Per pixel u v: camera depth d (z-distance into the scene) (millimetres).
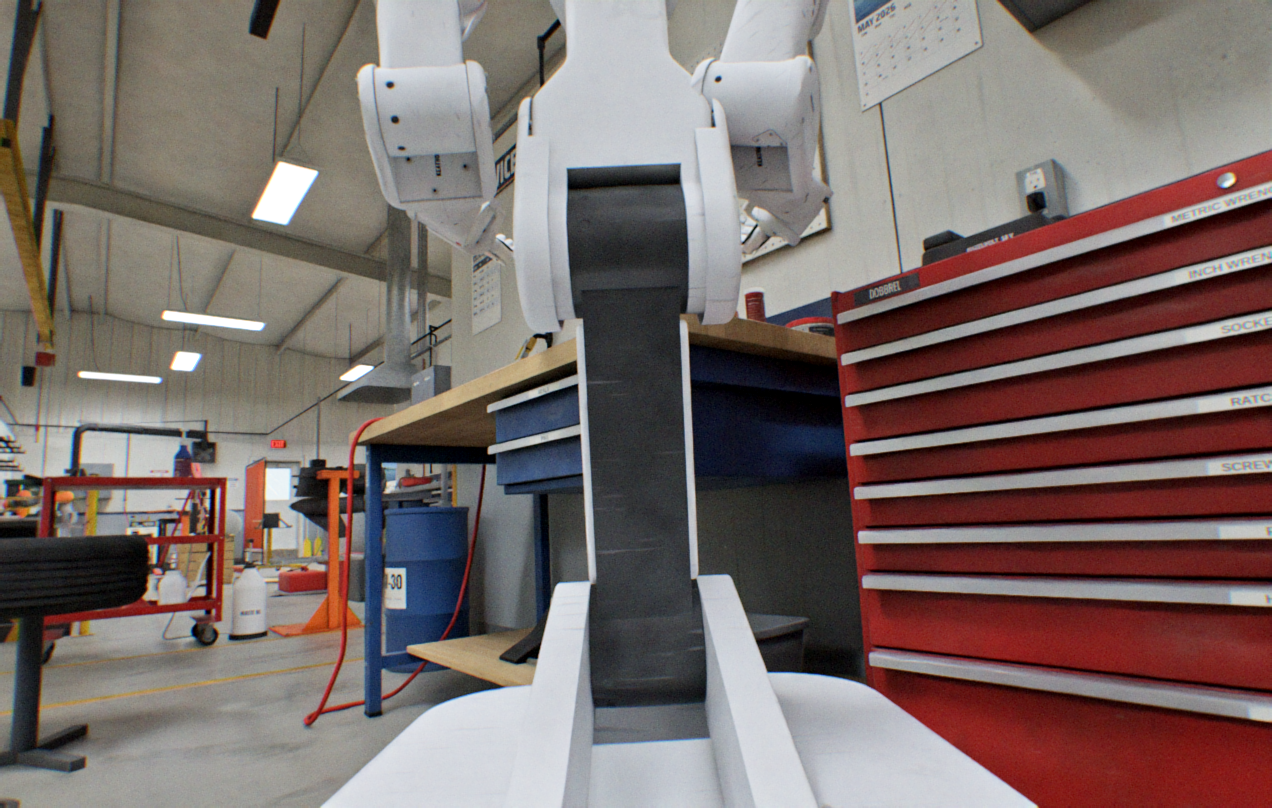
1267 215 676
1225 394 678
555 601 698
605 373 674
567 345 1225
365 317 12212
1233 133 1089
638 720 814
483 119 685
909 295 959
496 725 665
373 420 2075
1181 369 725
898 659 937
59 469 11637
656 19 740
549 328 705
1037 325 844
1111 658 758
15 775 1645
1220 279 703
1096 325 792
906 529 966
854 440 1044
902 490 949
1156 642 726
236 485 13322
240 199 8166
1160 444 736
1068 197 1280
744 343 1139
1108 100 1235
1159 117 1171
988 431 861
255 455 13622
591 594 712
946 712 902
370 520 2159
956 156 1460
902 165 1561
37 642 1794
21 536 9425
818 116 748
